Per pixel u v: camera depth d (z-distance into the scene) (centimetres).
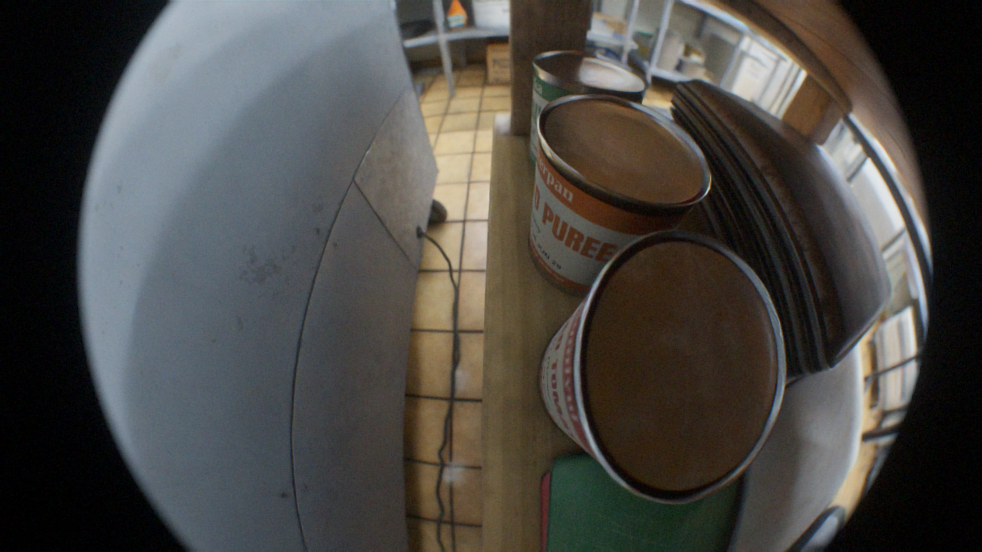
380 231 42.6
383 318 43.1
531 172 39.8
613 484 17.8
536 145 34.6
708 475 7.1
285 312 19.9
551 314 29.2
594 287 11.7
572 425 12.1
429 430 59.1
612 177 15.6
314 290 25.1
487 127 117.3
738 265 12.4
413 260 59.1
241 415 11.3
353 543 17.2
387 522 28.0
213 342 10.4
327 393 24.8
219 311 11.5
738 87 104.5
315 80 19.8
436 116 125.7
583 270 24.3
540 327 28.5
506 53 122.1
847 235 11.4
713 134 23.1
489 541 16.8
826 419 12.1
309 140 21.9
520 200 37.1
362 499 24.4
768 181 16.3
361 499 24.2
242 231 14.3
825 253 10.5
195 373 7.8
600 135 18.1
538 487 20.2
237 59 8.1
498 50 120.1
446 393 64.1
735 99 23.1
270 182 17.2
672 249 13.1
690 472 7.4
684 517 14.0
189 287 8.6
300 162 21.2
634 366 10.3
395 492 34.8
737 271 12.2
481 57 162.4
